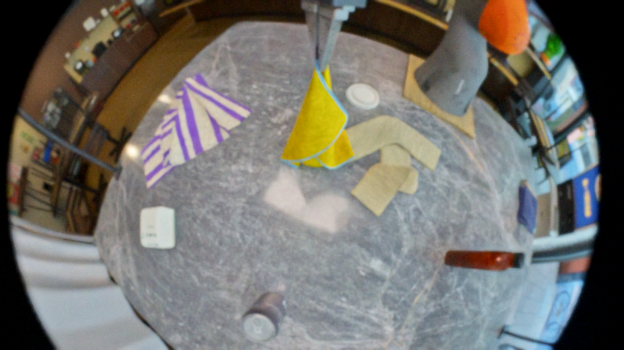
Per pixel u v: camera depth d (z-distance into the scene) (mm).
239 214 392
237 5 1833
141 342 226
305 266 355
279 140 436
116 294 302
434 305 302
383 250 353
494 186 366
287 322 322
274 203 395
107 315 207
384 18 1411
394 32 1531
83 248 299
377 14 1401
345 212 381
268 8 1827
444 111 425
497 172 376
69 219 401
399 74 489
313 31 156
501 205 347
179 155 427
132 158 466
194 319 324
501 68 667
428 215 365
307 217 383
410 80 462
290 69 508
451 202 368
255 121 457
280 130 444
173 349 716
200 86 501
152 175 433
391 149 405
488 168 383
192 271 359
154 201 414
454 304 293
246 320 225
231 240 377
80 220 441
